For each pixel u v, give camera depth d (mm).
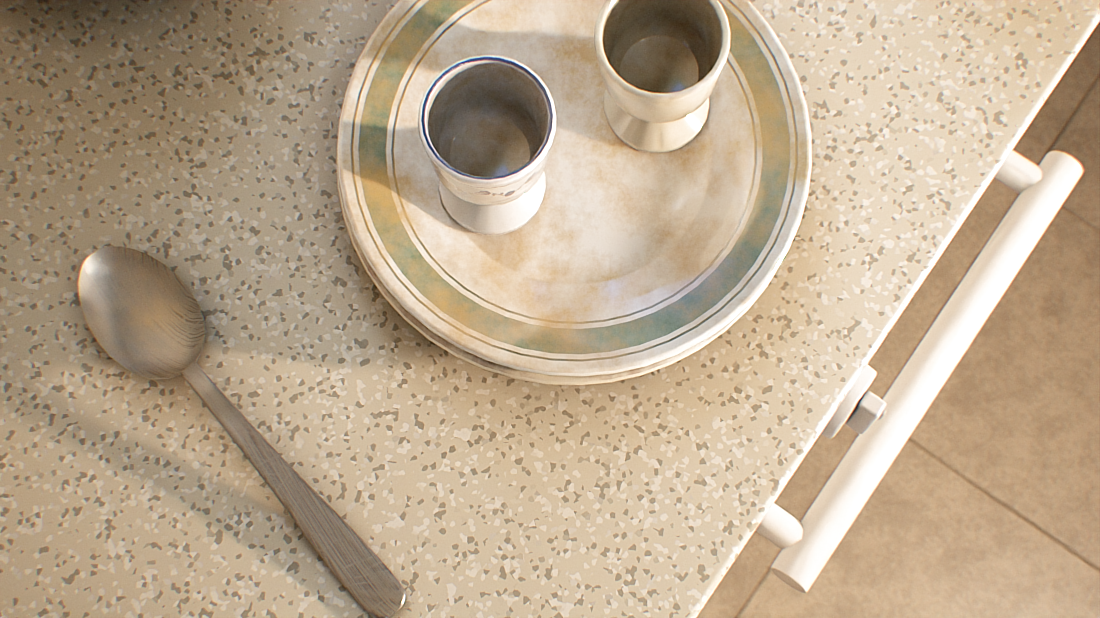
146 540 549
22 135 594
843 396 565
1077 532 1460
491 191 516
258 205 586
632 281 560
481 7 588
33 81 601
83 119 596
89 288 569
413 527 550
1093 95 1589
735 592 1445
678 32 554
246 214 585
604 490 554
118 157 591
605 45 534
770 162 568
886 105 597
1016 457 1481
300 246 581
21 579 545
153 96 599
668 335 547
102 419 562
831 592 1445
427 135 512
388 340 570
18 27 607
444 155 543
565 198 571
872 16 607
